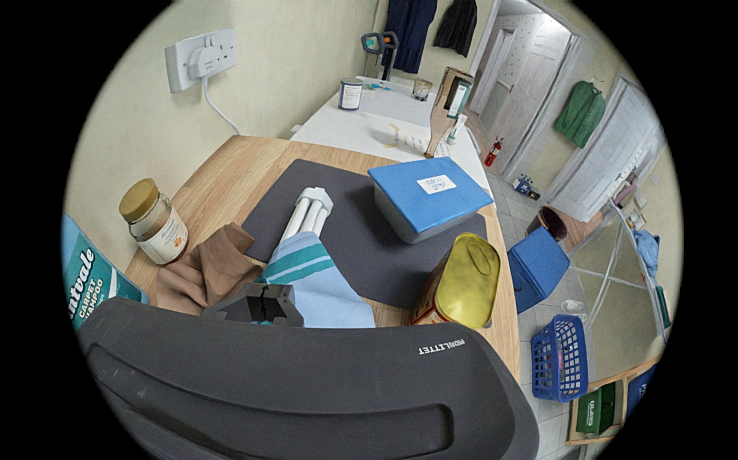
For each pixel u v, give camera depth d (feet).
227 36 0.683
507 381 0.167
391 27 3.911
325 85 2.923
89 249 0.261
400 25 3.797
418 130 2.207
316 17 1.609
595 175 5.546
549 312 4.367
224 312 0.286
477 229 1.149
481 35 3.736
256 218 0.938
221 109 1.092
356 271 0.878
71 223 0.176
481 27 3.531
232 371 0.171
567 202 6.986
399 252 0.967
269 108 1.707
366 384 0.187
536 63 4.782
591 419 1.956
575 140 4.796
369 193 1.154
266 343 0.219
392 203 0.901
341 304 0.563
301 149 1.311
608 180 5.392
